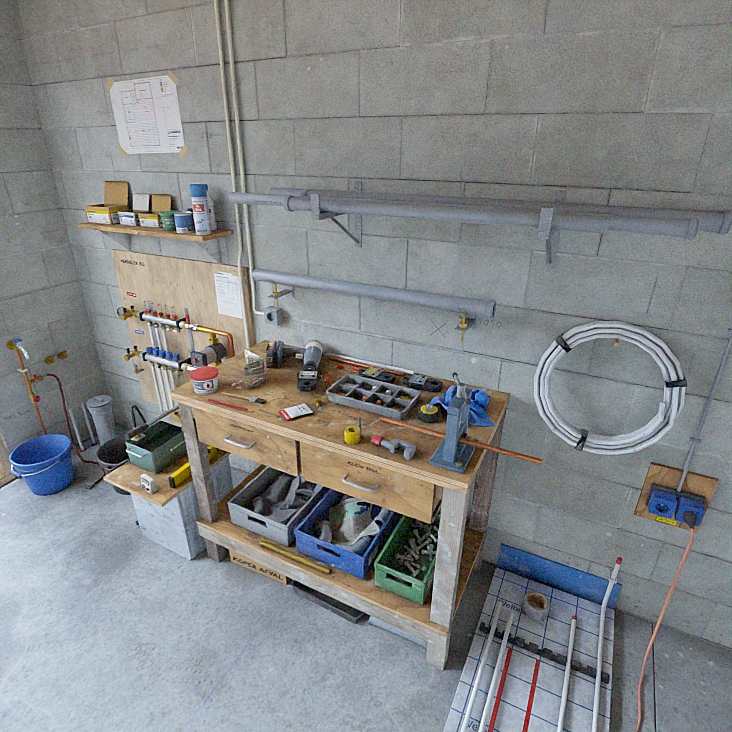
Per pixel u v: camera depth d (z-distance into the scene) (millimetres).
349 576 1768
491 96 1407
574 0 1228
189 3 1744
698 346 1404
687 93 1194
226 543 1984
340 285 1776
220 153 1939
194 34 1785
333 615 1881
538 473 1821
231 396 1724
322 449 1509
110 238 2464
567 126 1347
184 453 2162
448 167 1544
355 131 1642
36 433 2682
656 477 1597
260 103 1768
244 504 2059
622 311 1467
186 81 1881
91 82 2116
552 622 1815
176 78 1896
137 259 2398
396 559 1824
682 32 1153
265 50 1679
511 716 1510
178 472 1969
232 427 1680
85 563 2106
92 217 2235
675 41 1166
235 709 1558
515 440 1813
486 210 1304
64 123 2299
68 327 2732
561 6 1246
